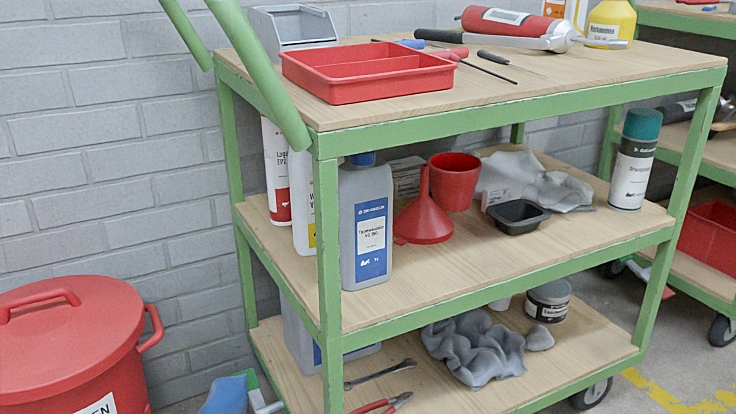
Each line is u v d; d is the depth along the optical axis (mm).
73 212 1091
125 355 962
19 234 1061
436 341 1238
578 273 1908
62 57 977
